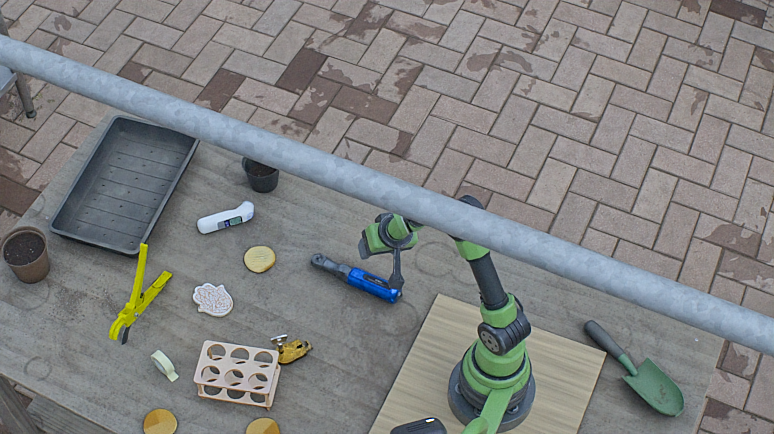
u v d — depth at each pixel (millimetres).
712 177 3556
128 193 2622
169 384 2296
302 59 3983
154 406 2265
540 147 3671
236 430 2222
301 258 2480
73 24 4173
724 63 3875
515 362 2029
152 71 3993
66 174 2669
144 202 2600
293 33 4071
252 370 2212
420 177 3619
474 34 4022
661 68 3874
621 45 3954
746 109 3731
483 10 4100
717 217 3453
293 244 2505
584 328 2305
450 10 4107
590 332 2291
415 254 2470
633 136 3685
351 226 2528
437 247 2478
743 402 3033
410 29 4054
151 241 2531
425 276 2432
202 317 2396
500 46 3977
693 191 3521
